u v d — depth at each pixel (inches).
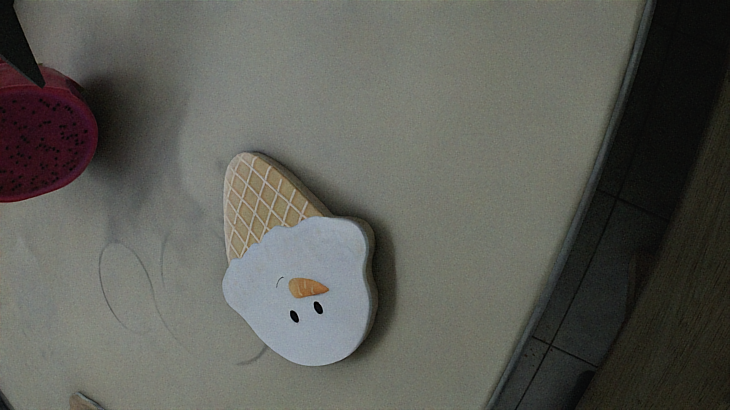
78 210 12.88
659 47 29.46
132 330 12.60
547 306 36.85
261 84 8.93
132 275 12.04
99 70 11.33
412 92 7.61
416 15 7.32
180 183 10.45
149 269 11.61
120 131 11.24
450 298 7.96
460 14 7.00
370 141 8.11
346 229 8.14
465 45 7.07
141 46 10.38
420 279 8.15
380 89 7.85
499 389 7.93
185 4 9.52
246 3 8.77
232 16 8.98
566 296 35.99
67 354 15.29
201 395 11.65
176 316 11.44
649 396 17.48
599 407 18.59
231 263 9.52
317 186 8.76
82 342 14.41
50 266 14.54
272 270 9.06
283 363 10.00
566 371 36.92
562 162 6.74
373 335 8.80
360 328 8.40
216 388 11.28
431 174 7.72
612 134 6.45
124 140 11.21
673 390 16.94
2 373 20.60
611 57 6.12
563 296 36.11
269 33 8.65
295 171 8.92
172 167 10.49
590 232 34.32
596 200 33.72
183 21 9.62
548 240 7.04
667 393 17.08
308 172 8.79
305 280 8.68
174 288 11.25
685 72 28.92
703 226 15.58
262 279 9.23
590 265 34.72
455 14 7.04
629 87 6.38
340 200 8.59
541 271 7.17
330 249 8.31
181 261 10.92
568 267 35.56
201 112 9.78
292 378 9.97
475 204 7.47
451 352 8.12
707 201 15.37
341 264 8.30
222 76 9.35
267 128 9.05
